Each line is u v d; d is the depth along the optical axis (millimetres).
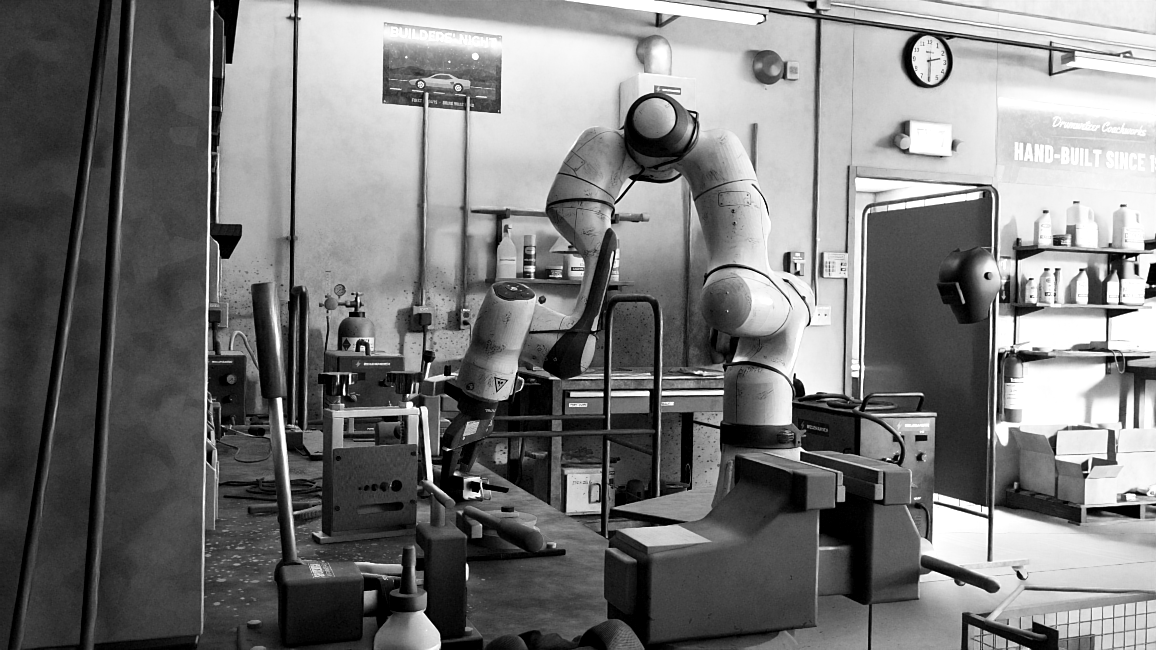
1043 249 6364
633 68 5623
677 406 4870
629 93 5460
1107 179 6819
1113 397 6865
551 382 4659
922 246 5105
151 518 632
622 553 890
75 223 591
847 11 6097
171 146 633
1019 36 6548
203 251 641
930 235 5050
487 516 1203
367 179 5131
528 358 1671
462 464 1695
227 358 4231
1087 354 6311
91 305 619
